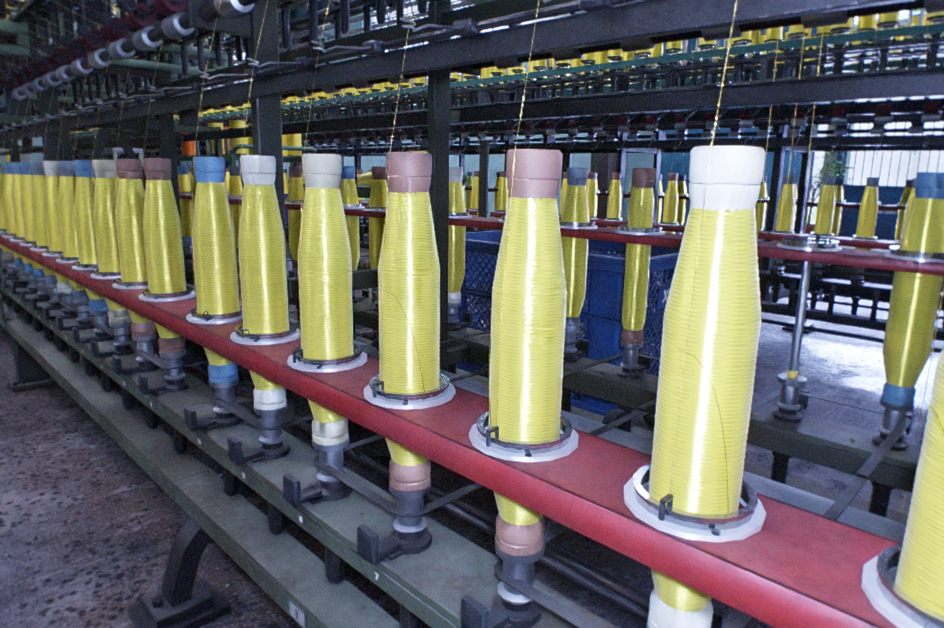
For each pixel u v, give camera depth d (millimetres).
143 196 1304
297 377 781
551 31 623
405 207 646
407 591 683
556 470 530
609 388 1379
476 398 699
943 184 939
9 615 1197
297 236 2315
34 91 2064
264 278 897
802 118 2810
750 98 1038
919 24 2806
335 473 818
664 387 451
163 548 1433
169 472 1207
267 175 883
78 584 1297
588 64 3400
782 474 1179
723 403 427
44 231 1888
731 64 2907
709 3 510
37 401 2319
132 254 1300
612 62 3286
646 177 1290
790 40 2935
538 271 532
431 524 792
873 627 346
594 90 4056
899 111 2618
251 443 1017
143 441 1343
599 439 595
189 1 1057
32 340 2111
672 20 534
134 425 1426
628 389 1344
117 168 1277
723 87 1082
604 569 1392
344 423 839
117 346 1482
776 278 2982
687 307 427
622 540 462
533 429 559
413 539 734
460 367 2290
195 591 1230
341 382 743
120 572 1341
